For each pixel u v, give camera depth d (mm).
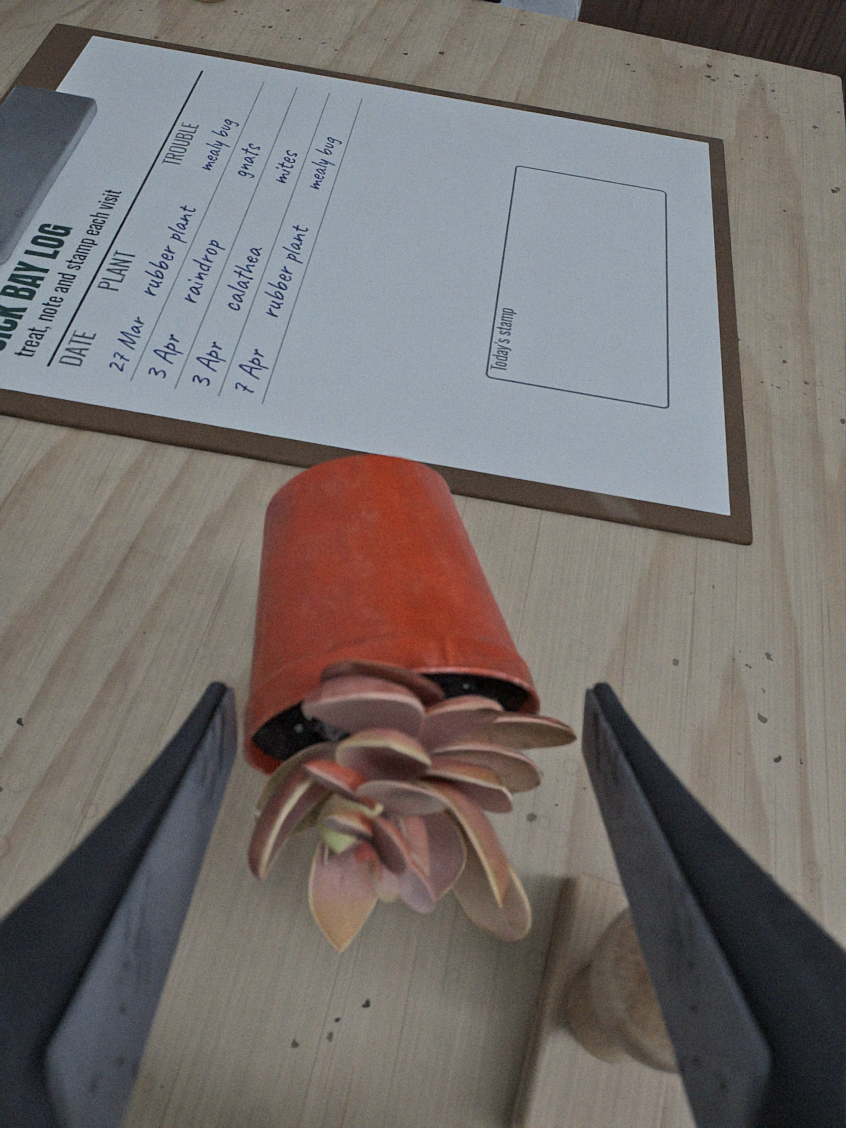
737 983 88
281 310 325
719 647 271
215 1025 204
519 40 452
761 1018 83
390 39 441
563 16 960
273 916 218
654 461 303
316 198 361
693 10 1728
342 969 213
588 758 152
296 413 299
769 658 270
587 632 269
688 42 1775
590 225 369
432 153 385
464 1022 209
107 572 265
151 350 308
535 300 341
